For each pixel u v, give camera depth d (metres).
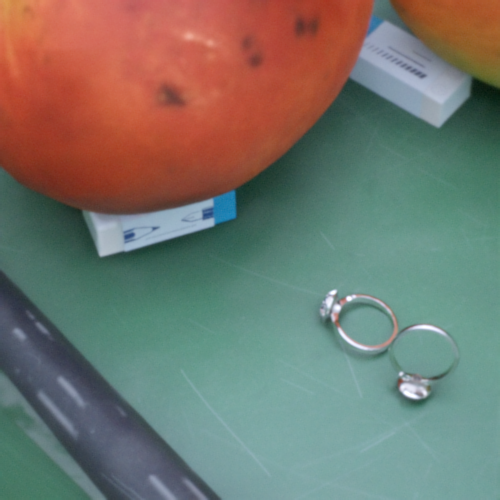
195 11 0.303
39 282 0.383
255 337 0.371
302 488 0.344
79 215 0.397
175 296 0.380
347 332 0.372
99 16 0.300
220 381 0.363
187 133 0.319
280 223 0.395
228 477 0.346
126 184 0.331
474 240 0.390
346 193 0.401
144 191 0.335
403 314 0.375
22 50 0.309
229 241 0.391
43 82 0.310
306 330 0.373
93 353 0.369
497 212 0.396
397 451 0.350
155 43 0.303
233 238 0.392
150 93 0.309
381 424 0.355
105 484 0.314
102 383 0.336
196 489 0.308
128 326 0.374
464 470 0.346
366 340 0.370
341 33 0.344
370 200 0.399
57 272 0.385
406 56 0.418
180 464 0.317
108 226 0.375
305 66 0.334
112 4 0.299
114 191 0.333
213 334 0.372
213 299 0.379
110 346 0.370
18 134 0.324
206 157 0.329
